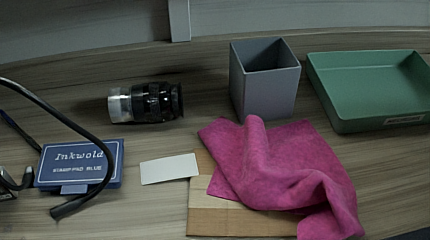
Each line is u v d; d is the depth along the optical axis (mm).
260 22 542
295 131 474
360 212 384
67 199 401
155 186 416
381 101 513
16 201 395
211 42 534
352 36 563
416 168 426
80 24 493
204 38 535
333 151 451
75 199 390
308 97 526
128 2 481
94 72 540
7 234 361
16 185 399
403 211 381
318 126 483
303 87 542
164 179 419
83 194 407
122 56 527
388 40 579
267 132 474
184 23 504
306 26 560
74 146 438
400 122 465
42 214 384
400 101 513
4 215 379
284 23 550
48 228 371
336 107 504
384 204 390
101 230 373
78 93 539
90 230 372
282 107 475
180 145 462
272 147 445
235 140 445
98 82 557
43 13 465
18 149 456
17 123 493
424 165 428
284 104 471
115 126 487
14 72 509
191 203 395
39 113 508
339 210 339
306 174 373
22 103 525
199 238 368
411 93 527
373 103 510
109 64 534
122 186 416
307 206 382
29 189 409
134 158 447
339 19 557
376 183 412
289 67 464
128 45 526
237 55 445
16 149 456
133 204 398
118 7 484
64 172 408
